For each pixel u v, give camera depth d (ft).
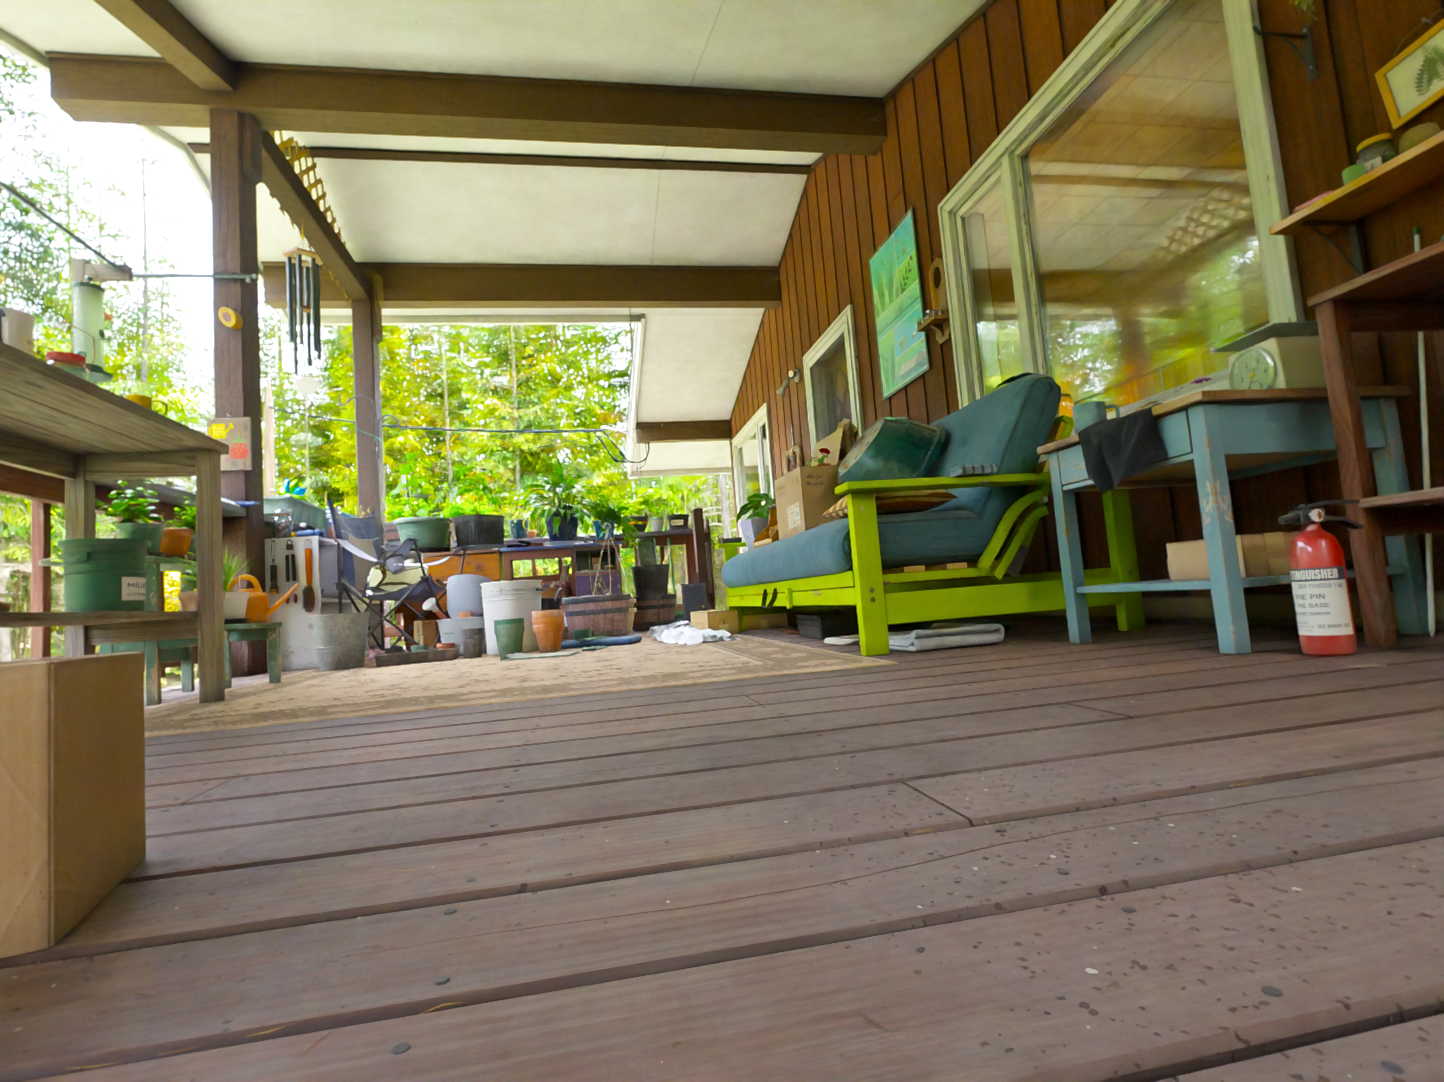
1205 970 1.148
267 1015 1.232
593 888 1.683
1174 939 1.250
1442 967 1.104
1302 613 4.561
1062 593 7.135
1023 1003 1.098
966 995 1.131
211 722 5.273
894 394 14.115
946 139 11.653
